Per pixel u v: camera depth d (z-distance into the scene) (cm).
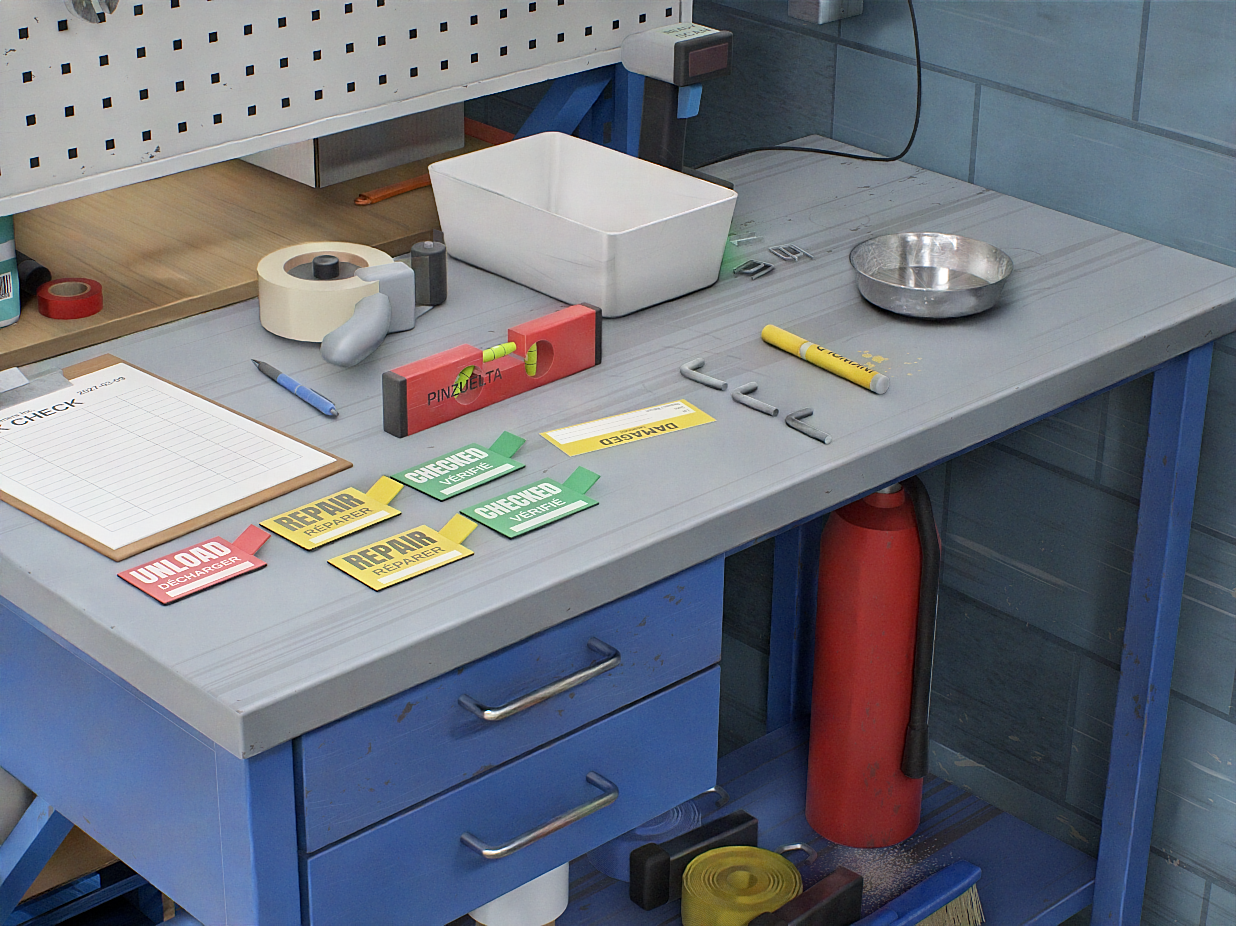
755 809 279.4
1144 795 260.3
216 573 178.9
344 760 175.2
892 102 270.2
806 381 212.8
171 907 285.2
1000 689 283.4
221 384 210.5
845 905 256.8
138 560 181.2
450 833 185.5
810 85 278.5
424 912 186.4
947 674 289.1
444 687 179.9
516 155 243.2
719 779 285.0
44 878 274.2
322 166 271.5
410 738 179.1
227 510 187.9
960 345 220.6
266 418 204.3
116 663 172.9
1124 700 256.6
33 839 242.3
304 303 216.3
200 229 259.7
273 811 172.7
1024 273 237.1
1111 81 247.8
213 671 166.8
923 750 264.6
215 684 165.3
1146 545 248.6
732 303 229.0
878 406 208.2
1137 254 242.3
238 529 186.0
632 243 221.2
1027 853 272.2
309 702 166.1
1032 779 283.7
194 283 245.6
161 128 221.1
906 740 265.2
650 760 199.4
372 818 179.1
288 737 165.8
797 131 282.0
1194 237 245.8
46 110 212.3
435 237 229.8
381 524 187.1
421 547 183.0
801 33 277.3
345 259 224.7
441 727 181.0
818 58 276.4
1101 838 264.6
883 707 264.2
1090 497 265.3
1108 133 249.9
